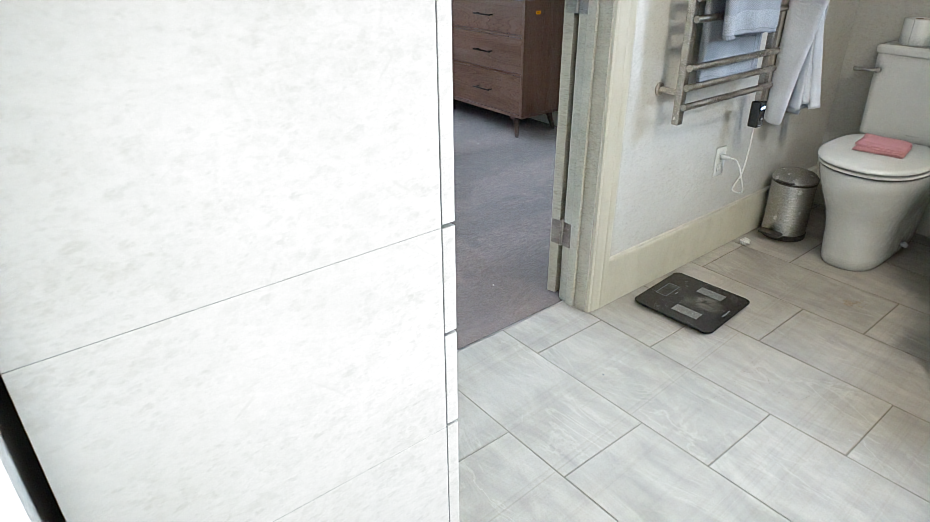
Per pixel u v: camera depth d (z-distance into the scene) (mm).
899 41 2465
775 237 2625
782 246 2633
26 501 478
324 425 669
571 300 2204
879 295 2273
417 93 590
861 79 2748
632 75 1882
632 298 2266
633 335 2058
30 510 481
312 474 683
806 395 1785
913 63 2398
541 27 3710
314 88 524
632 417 1710
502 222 2865
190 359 542
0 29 381
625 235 2174
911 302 2228
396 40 556
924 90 2397
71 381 485
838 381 1839
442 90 609
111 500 543
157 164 467
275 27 485
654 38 1885
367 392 691
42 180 424
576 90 1917
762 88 2175
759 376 1864
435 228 667
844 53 2761
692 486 1494
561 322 2129
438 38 585
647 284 2356
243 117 495
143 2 424
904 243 2516
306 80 517
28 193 421
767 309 2194
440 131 626
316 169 553
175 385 542
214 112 480
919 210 2482
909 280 2370
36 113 408
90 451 515
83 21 406
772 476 1519
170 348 527
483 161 3630
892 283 2350
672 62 1985
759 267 2469
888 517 1407
